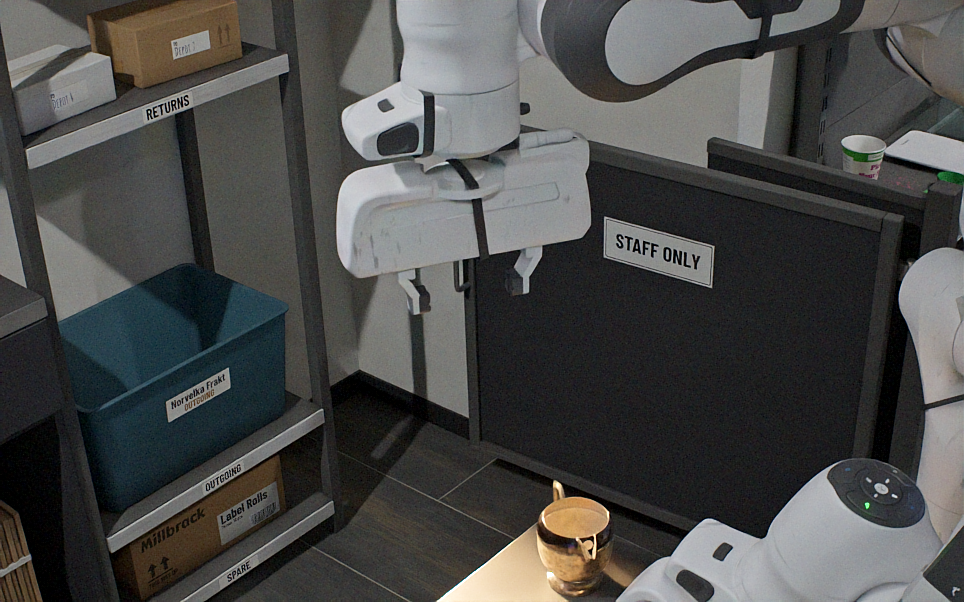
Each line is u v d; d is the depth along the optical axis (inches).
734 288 98.52
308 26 119.54
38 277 86.31
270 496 113.82
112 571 99.14
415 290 41.37
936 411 53.13
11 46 96.47
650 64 35.16
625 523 119.68
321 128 124.76
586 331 108.90
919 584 31.64
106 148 106.15
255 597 111.96
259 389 108.11
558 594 58.40
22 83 84.24
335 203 129.31
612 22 34.33
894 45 45.55
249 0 113.23
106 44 93.01
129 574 105.36
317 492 118.45
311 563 115.82
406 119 37.66
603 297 106.35
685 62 36.05
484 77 37.47
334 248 131.11
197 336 116.99
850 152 103.43
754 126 99.69
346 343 136.75
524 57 38.66
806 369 97.66
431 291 127.18
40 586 105.15
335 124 126.06
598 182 101.91
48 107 85.35
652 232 100.83
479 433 121.24
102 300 110.38
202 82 92.42
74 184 104.72
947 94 44.26
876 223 88.95
